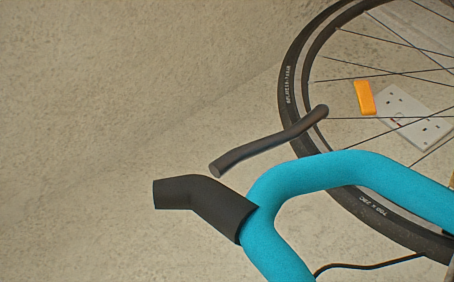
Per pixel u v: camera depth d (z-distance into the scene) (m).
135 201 1.050
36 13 0.801
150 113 1.084
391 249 0.990
